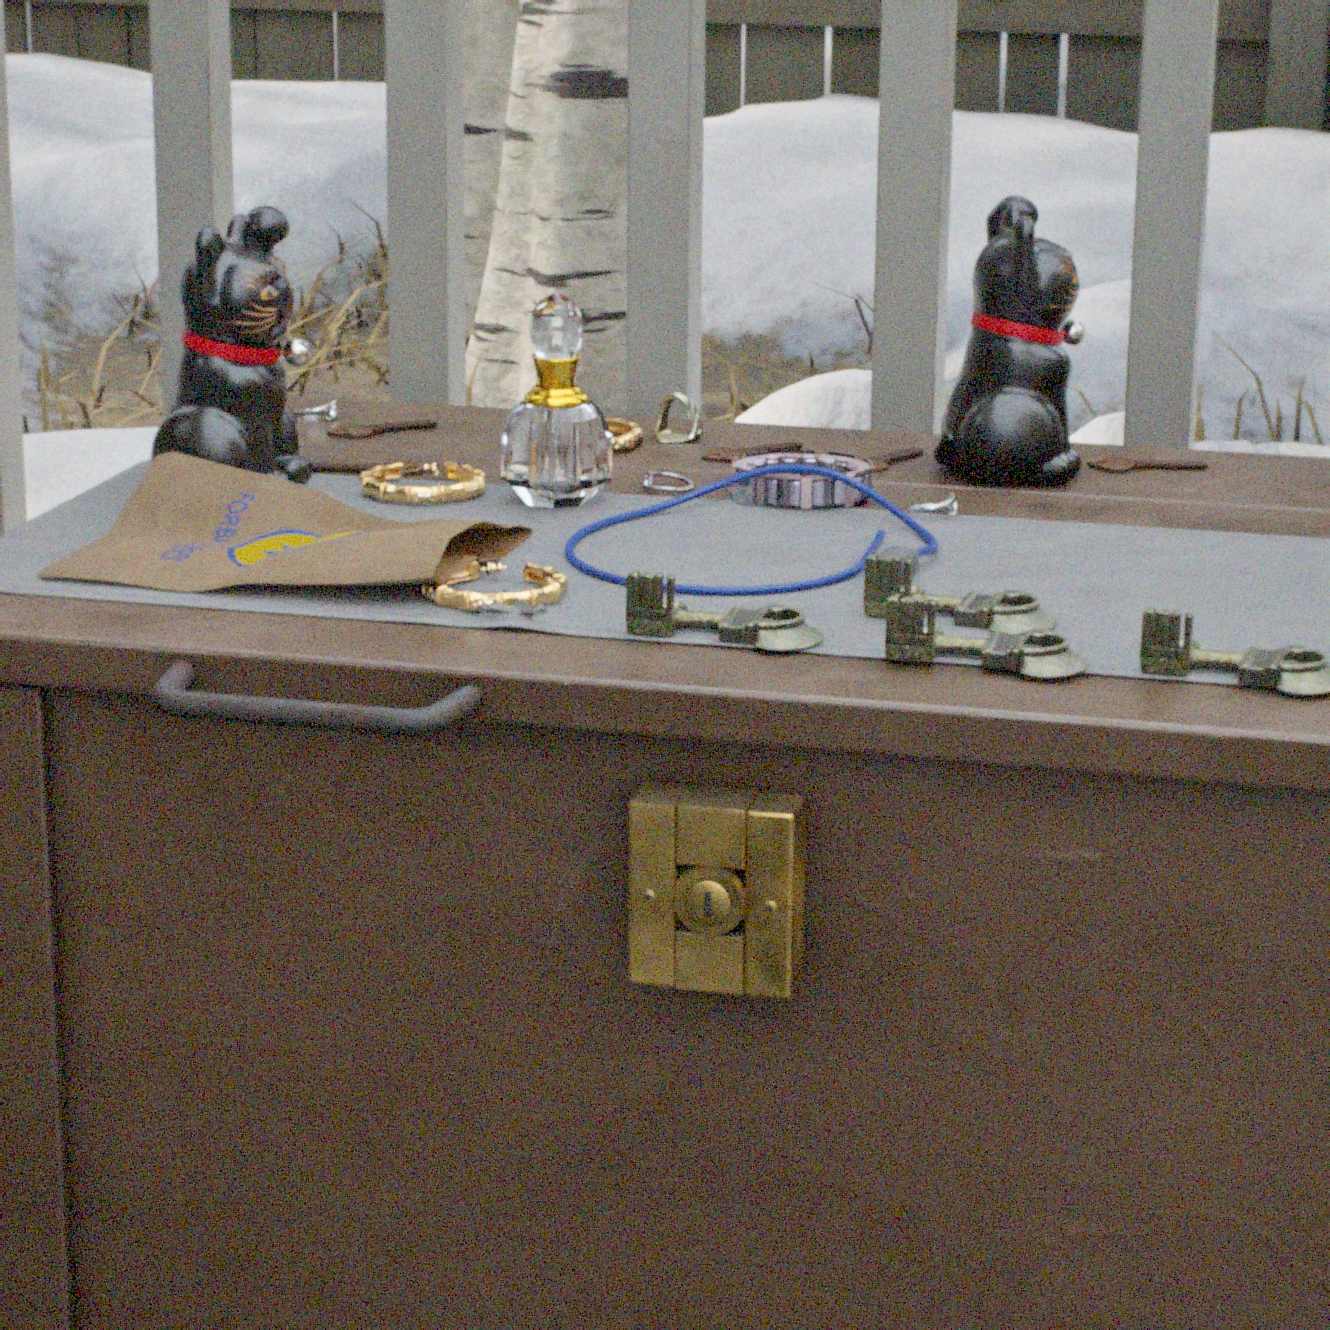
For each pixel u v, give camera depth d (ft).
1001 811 3.714
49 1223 4.141
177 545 4.221
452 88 5.306
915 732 3.665
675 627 3.918
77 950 4.054
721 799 3.739
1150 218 5.056
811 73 18.075
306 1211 4.077
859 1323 3.934
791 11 17.882
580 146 12.377
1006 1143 3.824
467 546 4.314
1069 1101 3.791
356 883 3.936
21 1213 4.147
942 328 5.244
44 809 3.985
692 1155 3.927
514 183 12.660
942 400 5.302
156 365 13.814
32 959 4.042
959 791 3.720
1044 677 3.744
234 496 4.382
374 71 18.682
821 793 3.761
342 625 3.955
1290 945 3.675
